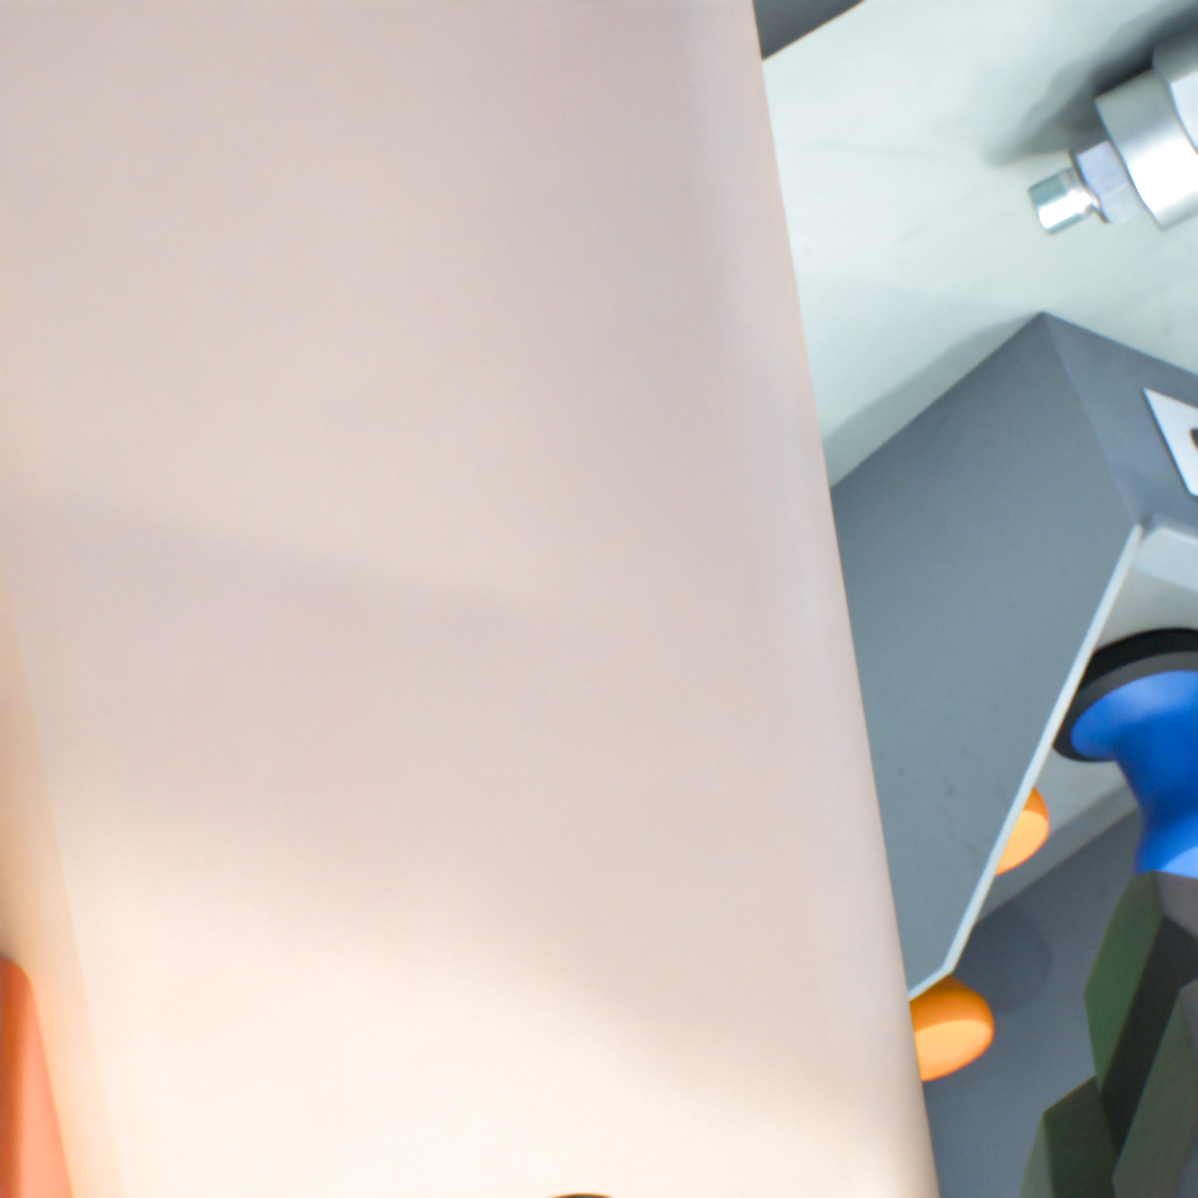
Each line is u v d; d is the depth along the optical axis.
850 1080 0.100
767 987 0.100
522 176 0.096
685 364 0.097
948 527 0.659
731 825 0.099
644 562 0.098
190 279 0.097
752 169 0.097
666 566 0.098
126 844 0.100
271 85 0.096
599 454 0.098
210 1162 0.101
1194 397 0.678
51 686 0.099
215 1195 0.101
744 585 0.098
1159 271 0.653
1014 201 0.623
